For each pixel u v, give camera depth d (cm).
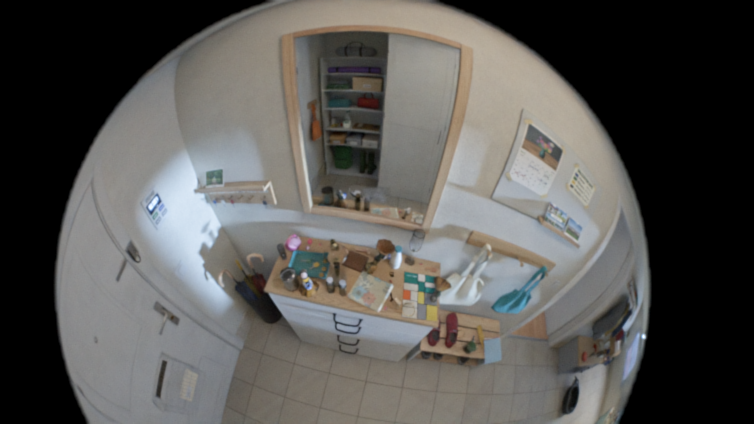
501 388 160.7
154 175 56.5
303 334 159.7
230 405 154.6
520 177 55.2
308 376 172.5
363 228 106.2
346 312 103.5
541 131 32.7
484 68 23.7
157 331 81.0
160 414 71.4
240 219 117.6
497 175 60.7
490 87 30.6
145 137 34.8
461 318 149.5
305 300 101.9
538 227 70.8
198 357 120.3
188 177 82.2
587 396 118.3
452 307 151.8
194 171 84.9
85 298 21.5
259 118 59.9
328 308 104.3
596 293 95.3
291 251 114.2
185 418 96.9
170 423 78.8
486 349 135.8
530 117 31.0
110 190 27.7
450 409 156.4
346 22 17.9
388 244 103.2
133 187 44.9
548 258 82.3
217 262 131.8
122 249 49.3
